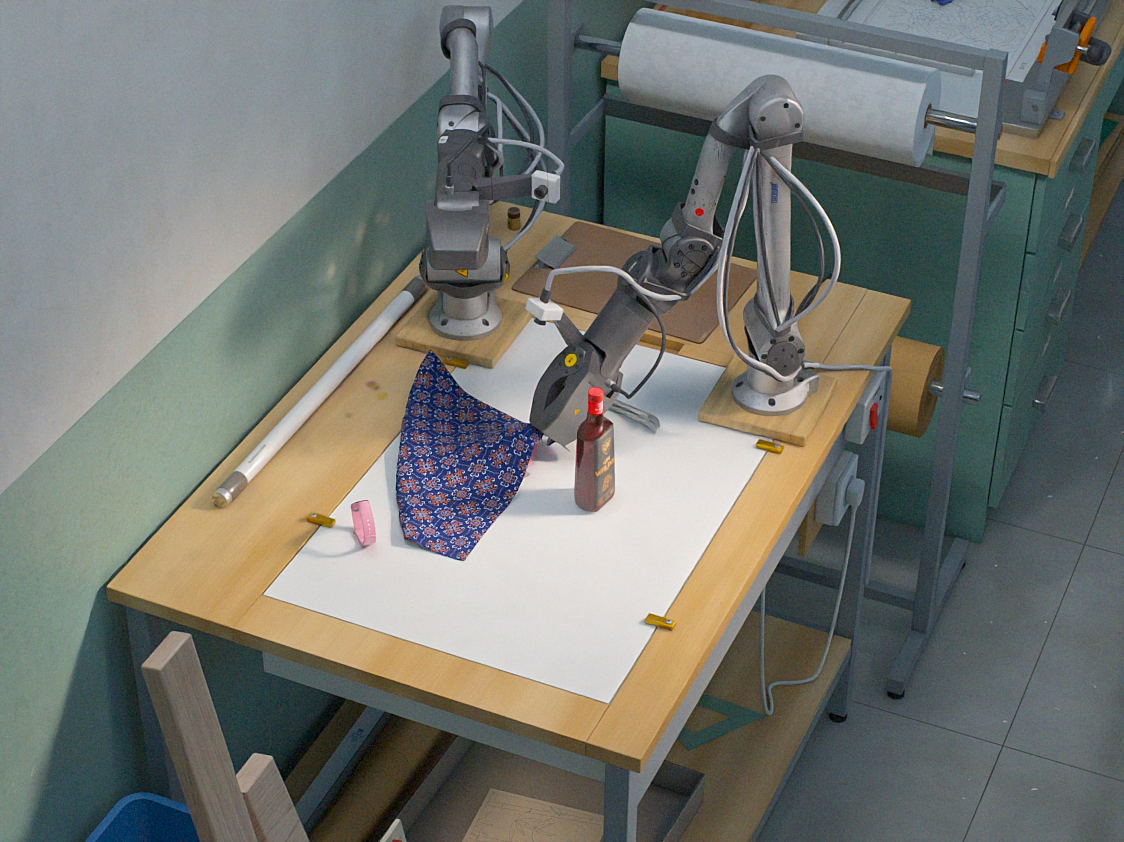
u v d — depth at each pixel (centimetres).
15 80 239.5
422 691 268.4
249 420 310.9
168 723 165.0
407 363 323.5
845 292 340.0
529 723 263.7
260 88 290.3
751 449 307.7
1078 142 402.5
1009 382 403.6
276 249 305.6
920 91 343.7
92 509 277.2
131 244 270.4
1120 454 449.9
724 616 279.6
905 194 391.3
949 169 384.9
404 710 282.0
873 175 391.9
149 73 264.3
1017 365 400.9
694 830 338.6
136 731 302.4
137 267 273.1
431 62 337.1
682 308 335.4
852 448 426.4
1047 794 372.8
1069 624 407.8
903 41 336.9
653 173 411.1
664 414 314.1
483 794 343.8
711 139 288.8
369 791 334.9
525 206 387.2
